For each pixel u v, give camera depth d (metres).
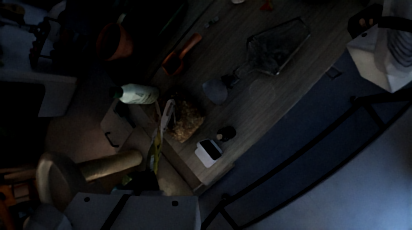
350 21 0.215
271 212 0.580
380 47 0.099
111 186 1.079
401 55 0.087
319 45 0.498
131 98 0.592
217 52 0.617
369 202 0.443
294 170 1.289
